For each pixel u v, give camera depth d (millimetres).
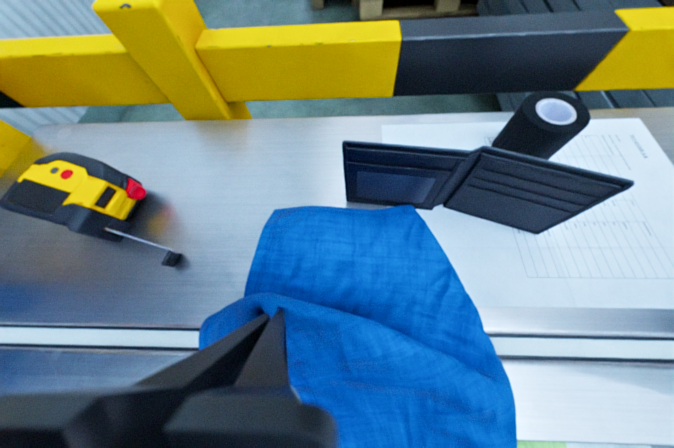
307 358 137
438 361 134
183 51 247
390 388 139
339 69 275
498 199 182
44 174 195
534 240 202
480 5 1338
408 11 1550
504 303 182
